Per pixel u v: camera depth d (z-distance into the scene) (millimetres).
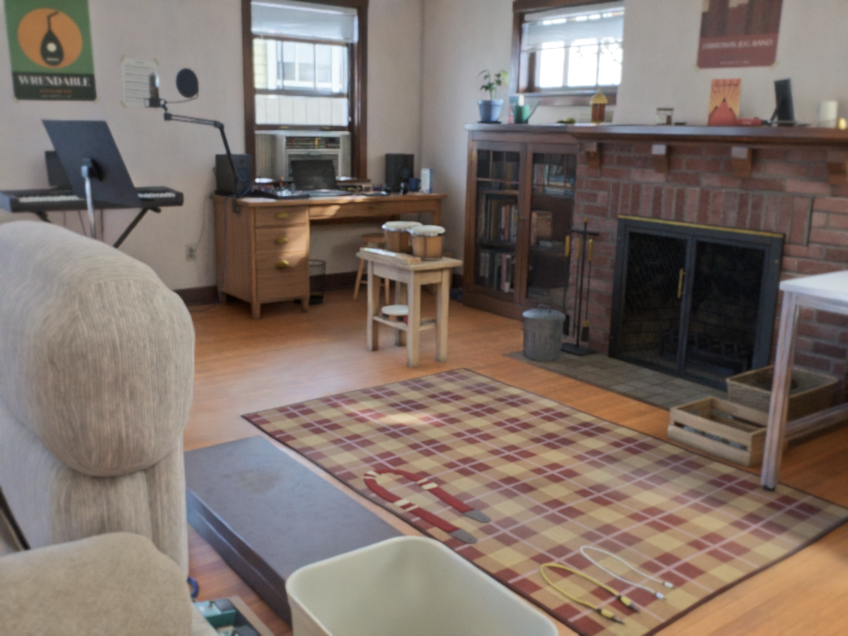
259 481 2536
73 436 1128
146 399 1129
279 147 5704
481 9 5691
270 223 5109
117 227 5156
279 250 5183
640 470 2973
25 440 1337
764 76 3823
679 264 4471
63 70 4795
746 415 3301
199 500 2406
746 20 3859
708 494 2786
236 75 5429
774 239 3609
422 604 1453
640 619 2062
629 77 4435
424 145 6392
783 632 2030
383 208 5597
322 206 5308
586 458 3072
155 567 1105
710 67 4039
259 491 2467
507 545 2416
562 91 5320
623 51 4446
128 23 4961
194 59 5242
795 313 2678
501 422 3432
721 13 3957
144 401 1128
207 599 2120
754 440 3016
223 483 2517
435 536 2461
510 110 5245
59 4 4715
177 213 5370
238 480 2540
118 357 1094
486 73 5728
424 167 6426
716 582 2240
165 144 5236
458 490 2777
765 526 2567
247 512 2332
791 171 3540
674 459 3080
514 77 5485
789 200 3557
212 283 5612
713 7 3987
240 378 3971
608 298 4446
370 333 4485
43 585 1024
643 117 4394
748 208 3718
